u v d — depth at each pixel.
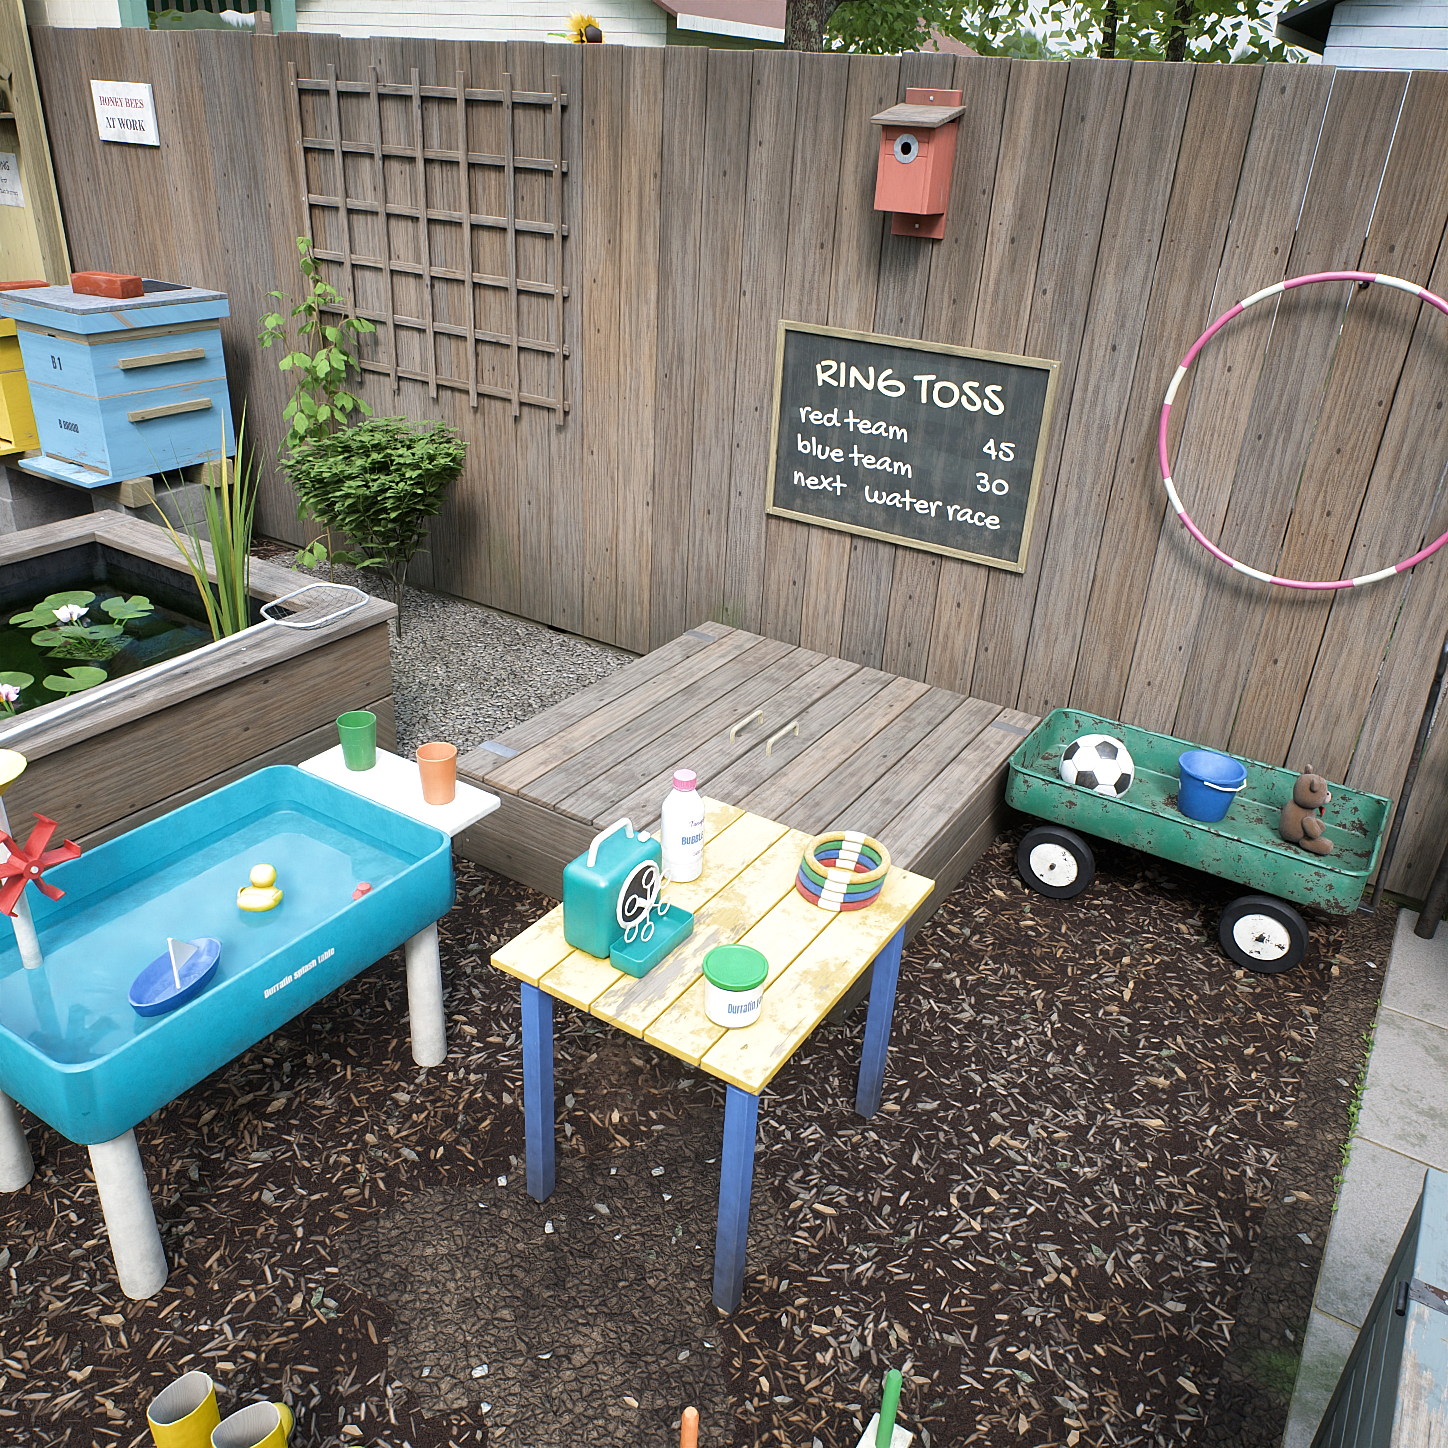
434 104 3.714
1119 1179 2.189
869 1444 1.710
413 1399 1.756
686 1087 2.336
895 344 3.178
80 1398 1.732
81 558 3.570
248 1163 2.121
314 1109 2.240
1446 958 2.829
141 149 4.498
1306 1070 2.469
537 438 3.973
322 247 4.183
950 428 3.189
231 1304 1.876
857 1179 2.158
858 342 3.241
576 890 1.805
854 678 3.432
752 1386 1.800
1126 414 2.958
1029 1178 2.180
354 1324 1.857
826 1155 2.204
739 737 3.077
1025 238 2.924
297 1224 2.013
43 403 4.228
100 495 4.302
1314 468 2.766
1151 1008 2.617
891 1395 1.645
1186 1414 1.795
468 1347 1.832
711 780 2.876
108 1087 1.656
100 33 4.393
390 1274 1.937
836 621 3.606
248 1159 2.129
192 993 1.859
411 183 3.873
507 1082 2.326
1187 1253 2.052
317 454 3.848
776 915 1.974
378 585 4.579
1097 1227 2.091
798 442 3.447
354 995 2.525
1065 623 3.222
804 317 3.309
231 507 4.984
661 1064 2.390
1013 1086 2.385
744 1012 1.712
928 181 2.871
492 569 4.302
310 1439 1.696
